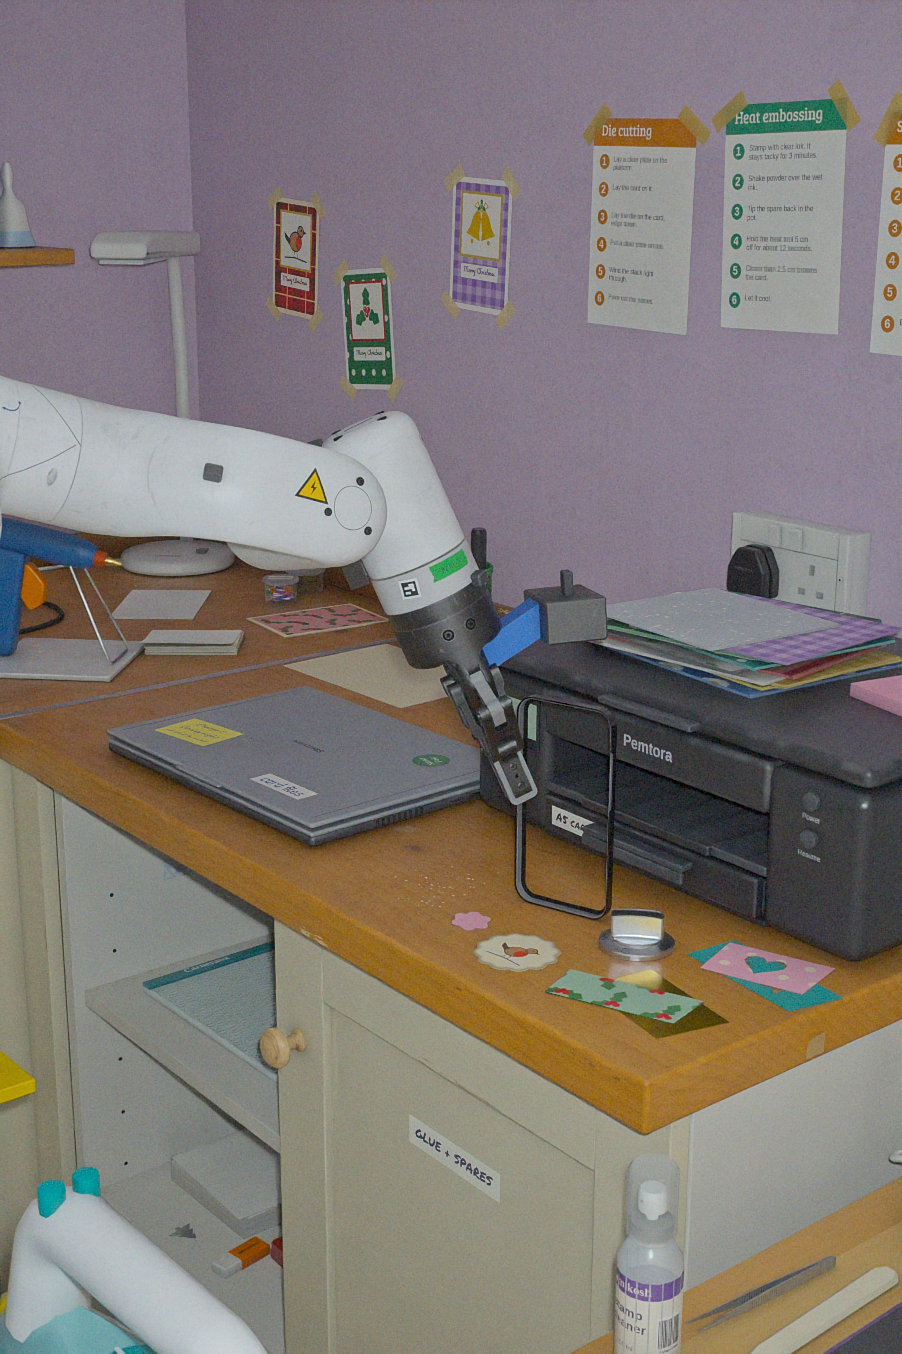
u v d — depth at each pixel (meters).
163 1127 1.999
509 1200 1.305
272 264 2.383
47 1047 1.920
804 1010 1.194
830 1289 1.113
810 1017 1.191
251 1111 1.651
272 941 1.975
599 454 1.947
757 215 1.715
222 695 1.891
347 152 2.211
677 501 1.865
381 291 2.200
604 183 1.869
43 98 2.348
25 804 1.856
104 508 1.139
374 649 2.068
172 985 1.878
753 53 1.686
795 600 1.714
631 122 1.824
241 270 2.445
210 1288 1.788
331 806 1.499
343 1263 1.513
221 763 1.605
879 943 1.253
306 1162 1.517
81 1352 0.758
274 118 2.322
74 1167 1.957
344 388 2.296
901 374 1.616
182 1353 0.665
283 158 2.321
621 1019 1.180
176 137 2.479
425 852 1.464
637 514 1.916
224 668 1.991
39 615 2.220
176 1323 0.673
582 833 1.445
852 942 1.243
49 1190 0.751
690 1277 1.181
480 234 2.036
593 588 1.991
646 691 1.384
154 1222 1.898
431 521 1.259
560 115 1.905
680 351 1.826
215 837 1.495
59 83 2.357
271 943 1.970
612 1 1.817
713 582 1.845
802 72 1.645
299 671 1.978
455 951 1.281
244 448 1.139
